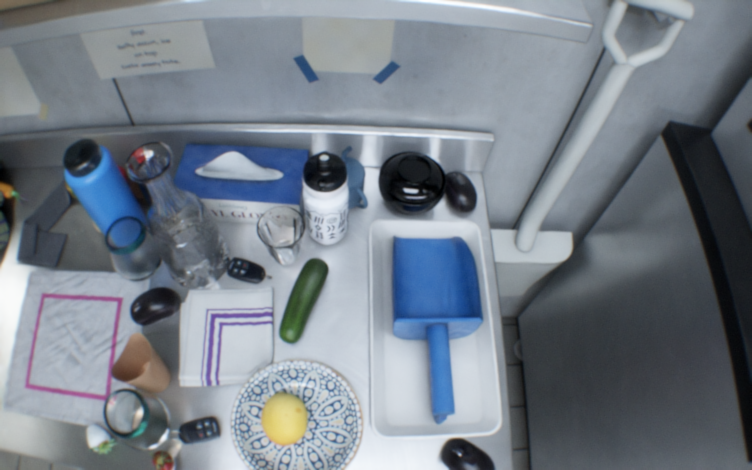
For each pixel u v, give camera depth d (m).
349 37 0.708
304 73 0.770
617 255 0.959
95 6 0.357
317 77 0.779
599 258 1.043
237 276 0.806
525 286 1.326
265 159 0.858
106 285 0.790
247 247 0.850
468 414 0.717
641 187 0.864
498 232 1.138
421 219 0.900
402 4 0.371
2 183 0.862
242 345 0.752
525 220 1.069
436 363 0.674
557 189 0.931
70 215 0.861
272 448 0.673
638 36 0.669
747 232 0.635
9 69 0.690
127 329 0.752
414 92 0.815
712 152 0.722
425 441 0.697
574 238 1.248
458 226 0.870
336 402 0.714
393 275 0.740
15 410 0.651
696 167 0.697
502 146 0.934
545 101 0.821
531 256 1.121
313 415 0.704
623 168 0.979
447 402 0.640
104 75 0.741
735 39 0.628
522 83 0.787
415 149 0.908
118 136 0.855
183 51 0.715
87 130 0.848
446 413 0.646
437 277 0.832
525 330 1.515
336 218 0.780
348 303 0.807
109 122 0.854
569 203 1.103
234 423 0.665
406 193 0.824
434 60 0.752
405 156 0.843
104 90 0.779
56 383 0.688
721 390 0.573
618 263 0.954
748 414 0.500
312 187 0.711
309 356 0.757
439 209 0.914
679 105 0.794
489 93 0.812
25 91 0.745
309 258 0.846
